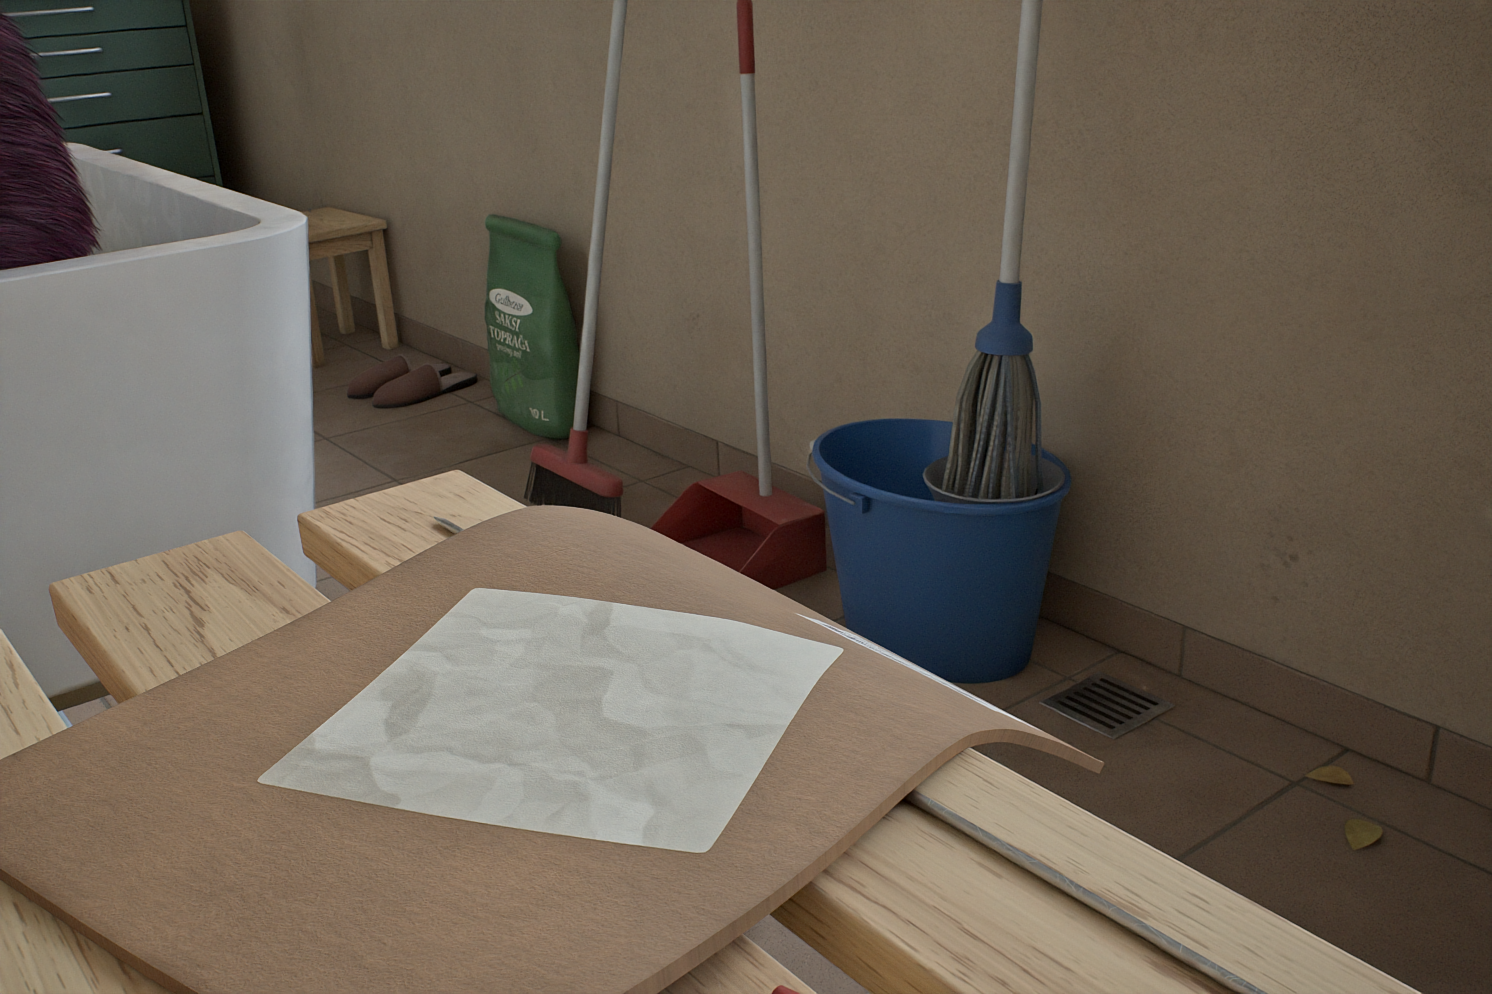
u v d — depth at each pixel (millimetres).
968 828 333
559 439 2870
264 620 461
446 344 3399
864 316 2182
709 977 294
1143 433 1815
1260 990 279
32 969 307
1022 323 1929
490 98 2922
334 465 2792
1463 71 1385
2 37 655
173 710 400
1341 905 1435
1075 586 1974
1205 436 1741
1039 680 1883
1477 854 1500
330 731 385
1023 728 410
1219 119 1610
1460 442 1488
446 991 278
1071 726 1773
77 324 611
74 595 486
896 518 1805
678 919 296
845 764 352
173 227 799
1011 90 1836
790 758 356
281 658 426
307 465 721
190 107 3920
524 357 2831
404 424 3009
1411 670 1604
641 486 2608
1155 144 1686
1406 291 1490
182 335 640
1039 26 1636
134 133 3851
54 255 664
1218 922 302
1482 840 1522
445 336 3391
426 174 3252
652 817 337
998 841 328
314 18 3514
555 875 317
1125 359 1806
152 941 306
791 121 2195
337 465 2791
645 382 2740
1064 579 1990
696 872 314
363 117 3441
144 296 624
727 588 471
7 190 634
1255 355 1655
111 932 310
